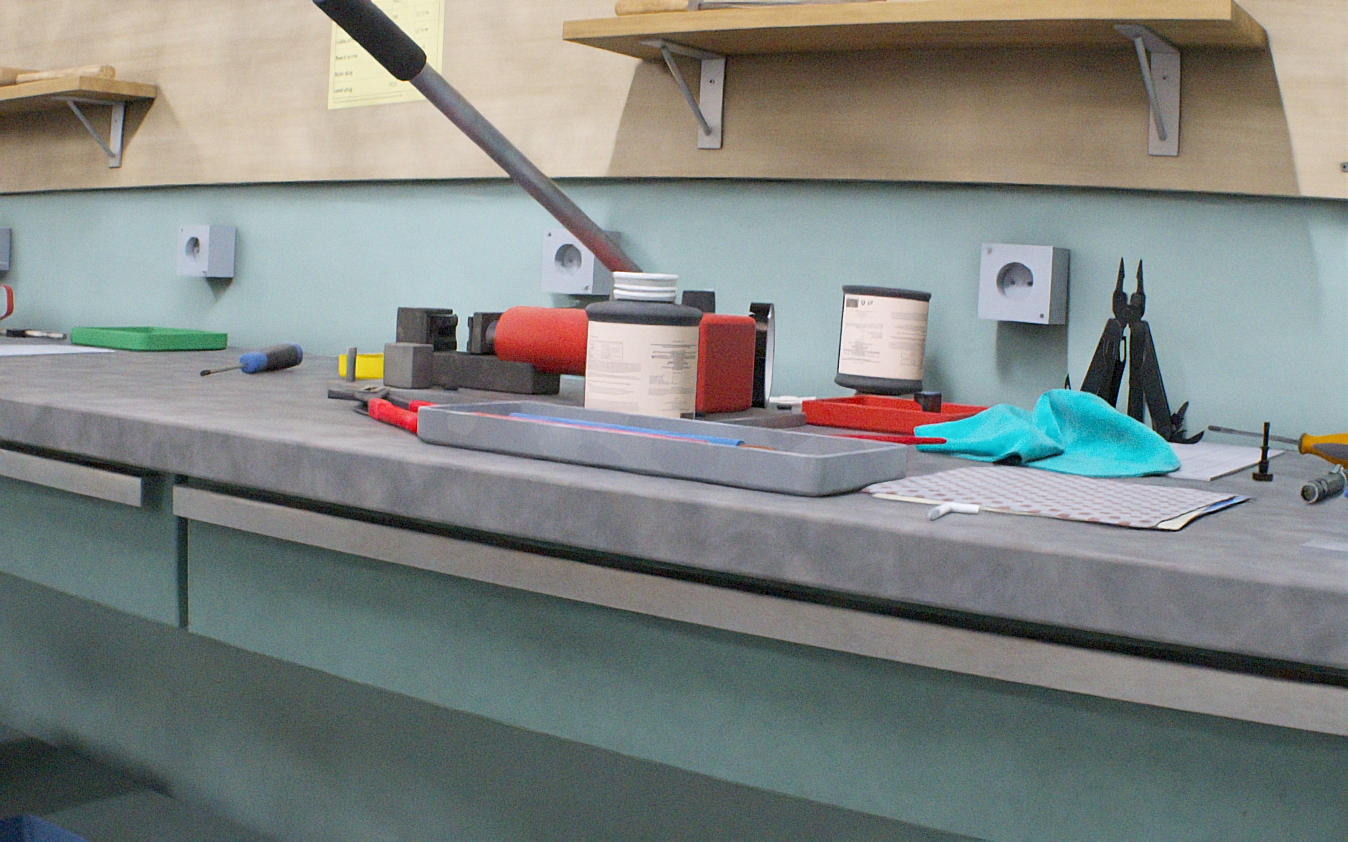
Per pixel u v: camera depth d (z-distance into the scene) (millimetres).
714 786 1762
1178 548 761
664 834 1806
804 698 880
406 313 1465
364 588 1074
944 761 832
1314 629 675
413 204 1973
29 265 2497
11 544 1343
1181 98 1392
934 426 1248
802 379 1669
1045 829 800
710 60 1677
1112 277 1468
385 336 2013
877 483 945
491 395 1366
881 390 1481
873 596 808
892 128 1566
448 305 1947
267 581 1133
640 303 1140
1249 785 735
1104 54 1432
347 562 1083
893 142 1566
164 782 2358
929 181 1549
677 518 872
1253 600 691
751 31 1496
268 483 1064
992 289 1486
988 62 1501
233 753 2249
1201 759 750
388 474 996
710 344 1263
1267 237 1377
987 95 1505
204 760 2292
